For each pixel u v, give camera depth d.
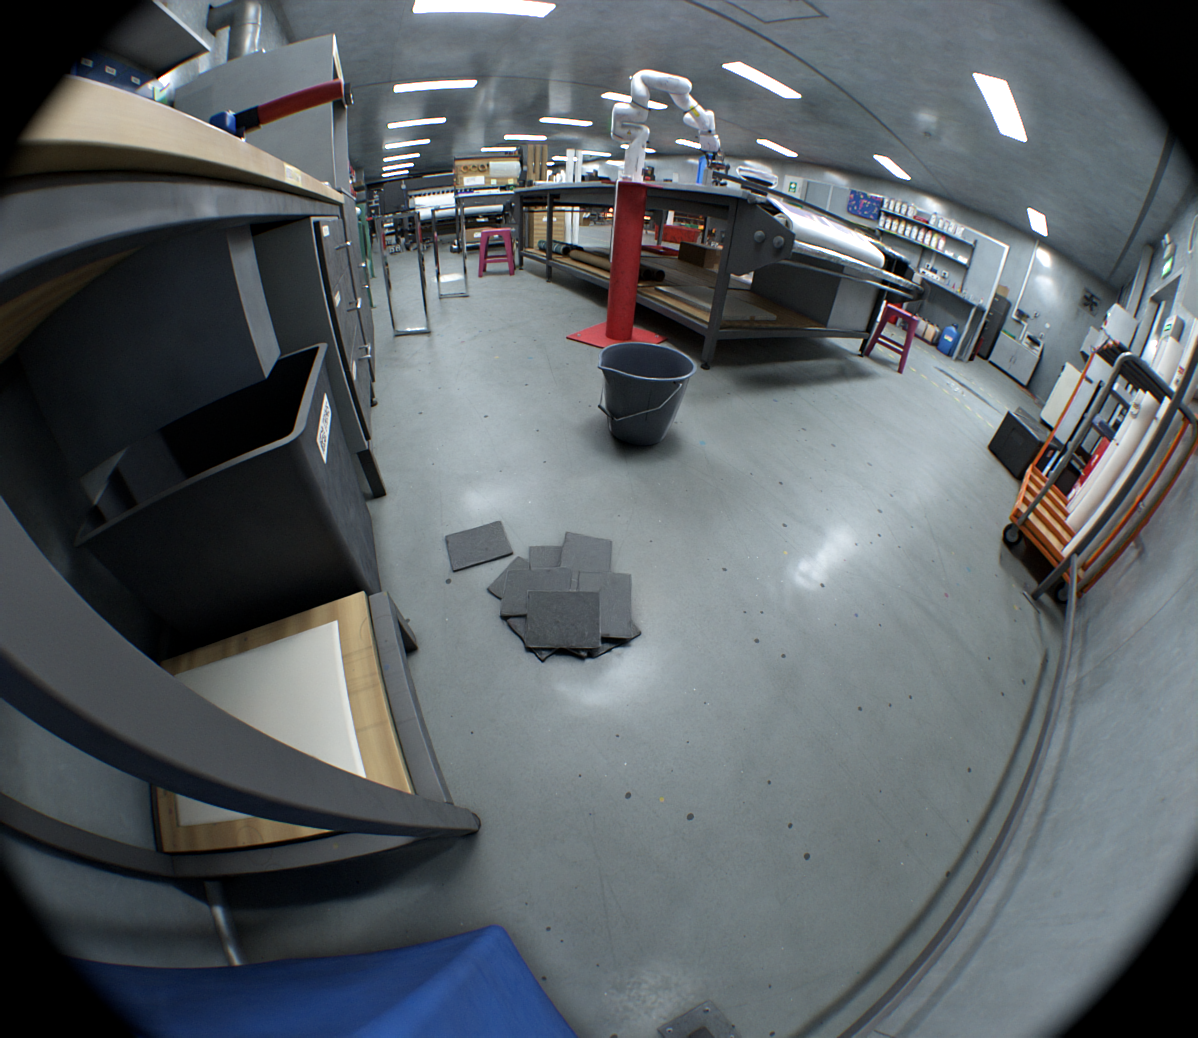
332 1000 0.090
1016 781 0.462
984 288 2.928
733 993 0.293
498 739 0.633
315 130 0.637
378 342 1.965
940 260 3.327
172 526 0.361
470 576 0.885
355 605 0.595
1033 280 3.170
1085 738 0.341
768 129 4.447
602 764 0.615
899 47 0.790
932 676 0.719
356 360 0.931
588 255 2.602
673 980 0.325
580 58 2.527
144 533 0.330
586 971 0.340
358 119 3.540
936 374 2.664
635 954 0.366
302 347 0.672
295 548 0.530
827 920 0.371
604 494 1.111
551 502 1.076
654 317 2.386
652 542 0.996
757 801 0.561
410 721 0.489
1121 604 0.469
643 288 2.129
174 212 0.089
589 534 1.002
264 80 0.371
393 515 1.004
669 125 5.663
